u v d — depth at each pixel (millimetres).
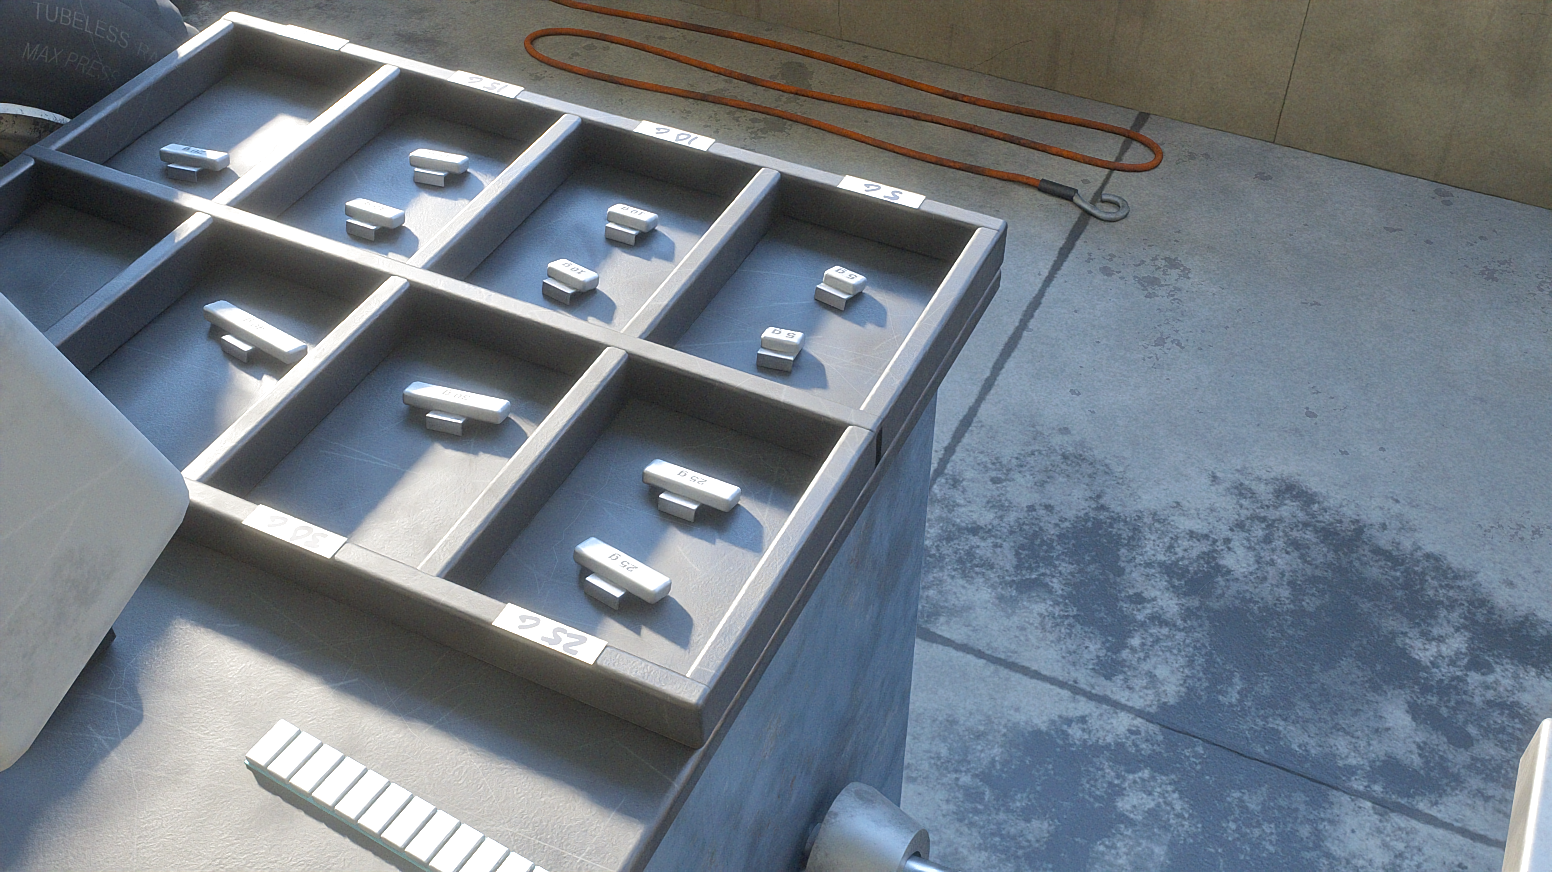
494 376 664
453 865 490
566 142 757
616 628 564
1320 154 2330
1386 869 1464
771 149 2349
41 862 496
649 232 738
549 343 655
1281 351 2005
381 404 652
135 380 664
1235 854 1477
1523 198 2231
